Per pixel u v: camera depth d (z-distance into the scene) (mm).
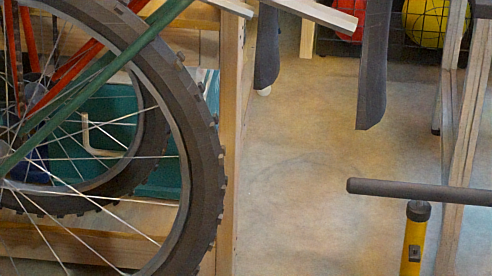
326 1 3703
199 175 1486
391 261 2630
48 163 2605
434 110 3045
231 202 2369
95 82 1400
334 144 3031
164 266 1595
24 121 1550
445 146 2649
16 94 1917
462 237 2713
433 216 2779
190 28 2145
